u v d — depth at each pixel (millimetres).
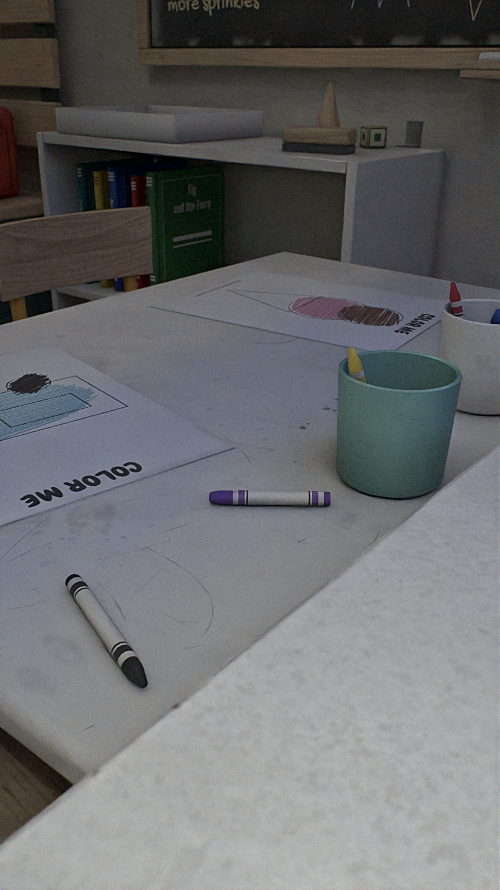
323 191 1468
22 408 598
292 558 422
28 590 393
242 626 370
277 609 382
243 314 836
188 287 940
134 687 332
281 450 541
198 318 824
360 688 181
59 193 1575
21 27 1868
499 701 178
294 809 151
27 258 1097
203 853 142
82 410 596
